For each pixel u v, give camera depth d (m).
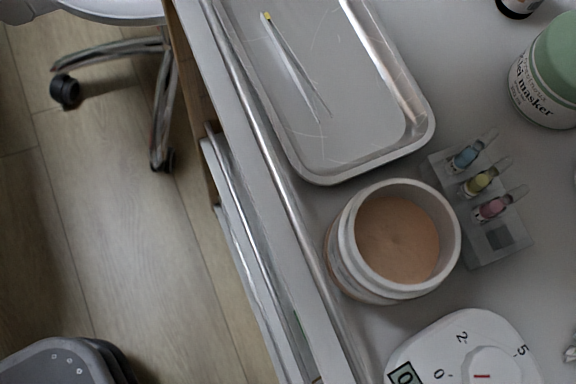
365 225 0.287
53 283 1.003
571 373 0.317
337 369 0.303
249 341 1.010
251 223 0.639
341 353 0.306
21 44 1.149
